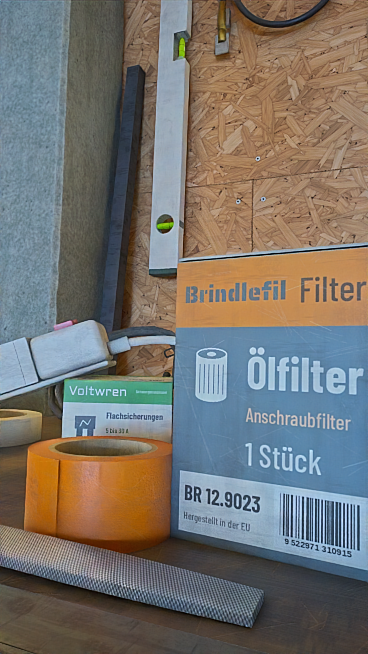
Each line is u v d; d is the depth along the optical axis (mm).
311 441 211
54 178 754
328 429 208
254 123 826
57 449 258
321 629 160
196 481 235
